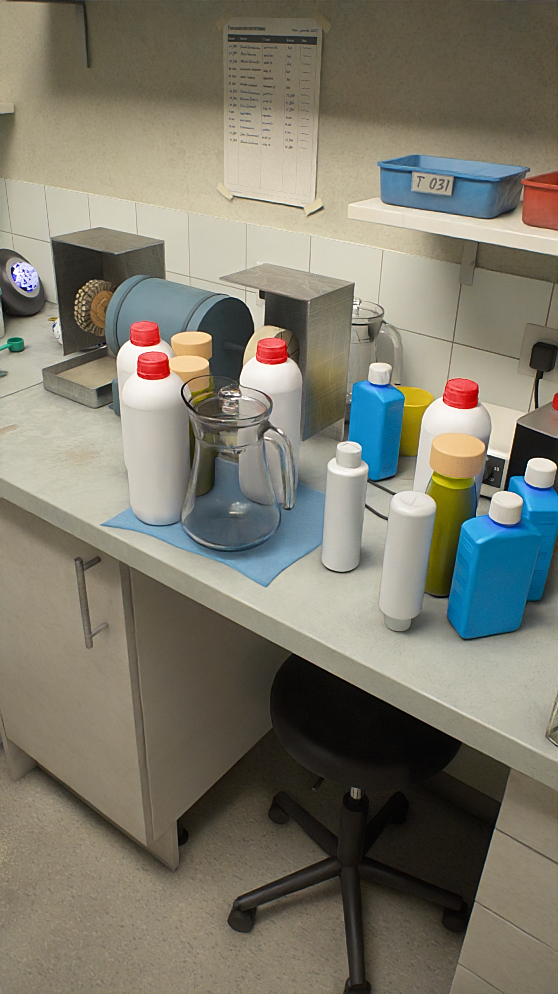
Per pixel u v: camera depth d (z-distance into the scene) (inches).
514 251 47.75
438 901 59.30
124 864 64.43
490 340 50.66
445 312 51.82
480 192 40.31
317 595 38.17
